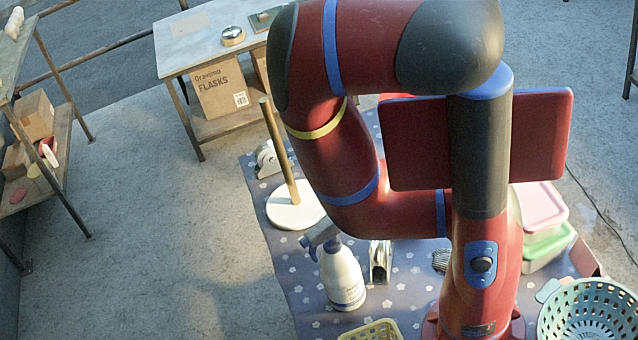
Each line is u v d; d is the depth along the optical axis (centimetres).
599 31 298.4
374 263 114.1
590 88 263.0
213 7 279.7
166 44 260.3
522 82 276.1
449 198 81.8
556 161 72.5
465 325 90.1
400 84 51.2
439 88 50.8
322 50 50.4
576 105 255.9
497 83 59.6
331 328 111.4
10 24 227.4
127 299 224.4
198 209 255.1
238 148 281.0
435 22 47.5
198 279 225.5
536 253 105.0
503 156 66.8
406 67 49.4
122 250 245.6
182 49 252.5
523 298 106.8
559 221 102.1
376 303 113.6
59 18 488.1
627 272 185.6
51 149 260.7
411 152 73.7
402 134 71.7
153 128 310.0
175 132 302.4
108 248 248.3
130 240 249.3
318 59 50.9
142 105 330.6
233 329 205.0
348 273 106.2
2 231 241.6
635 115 242.8
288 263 125.6
